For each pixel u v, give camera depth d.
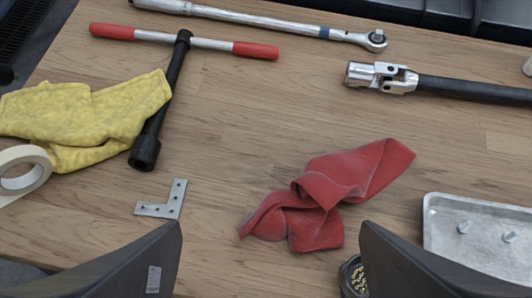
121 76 0.697
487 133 0.669
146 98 0.631
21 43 1.856
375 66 0.671
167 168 0.614
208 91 0.689
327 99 0.690
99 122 0.625
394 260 0.114
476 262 0.557
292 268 0.547
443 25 0.835
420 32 0.778
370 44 0.733
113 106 0.657
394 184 0.616
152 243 0.118
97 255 0.546
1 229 0.558
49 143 0.608
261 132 0.652
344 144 0.647
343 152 0.617
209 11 0.754
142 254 0.110
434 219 0.586
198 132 0.648
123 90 0.677
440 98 0.701
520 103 0.683
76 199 0.584
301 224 0.545
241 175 0.613
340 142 0.649
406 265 0.105
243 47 0.710
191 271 0.540
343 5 0.844
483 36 0.837
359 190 0.557
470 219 0.588
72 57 0.713
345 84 0.708
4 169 0.527
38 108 0.636
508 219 0.586
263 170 0.619
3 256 0.557
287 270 0.546
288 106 0.680
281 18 0.782
